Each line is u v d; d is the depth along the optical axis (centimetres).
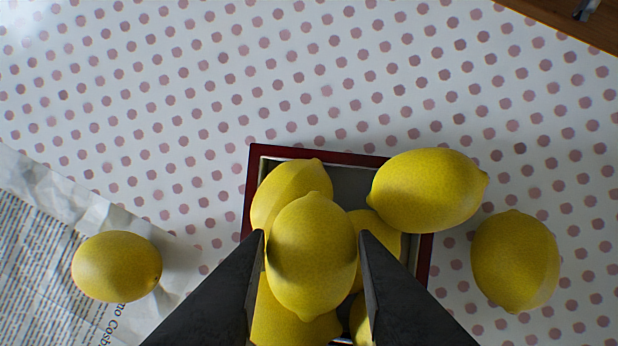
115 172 30.1
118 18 29.7
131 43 29.6
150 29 29.4
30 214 30.9
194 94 29.2
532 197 26.9
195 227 29.5
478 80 27.0
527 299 21.6
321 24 28.1
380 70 27.7
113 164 30.1
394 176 20.9
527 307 22.0
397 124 27.7
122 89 29.8
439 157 20.2
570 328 26.8
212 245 29.4
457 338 13.1
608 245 26.4
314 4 28.1
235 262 17.2
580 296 26.7
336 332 23.0
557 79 26.5
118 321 30.3
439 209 19.7
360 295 23.4
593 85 26.2
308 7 28.1
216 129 29.1
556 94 26.5
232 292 15.3
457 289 27.6
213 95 29.1
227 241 29.3
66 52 30.2
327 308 18.9
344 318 27.5
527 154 26.8
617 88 26.1
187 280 29.7
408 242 27.1
